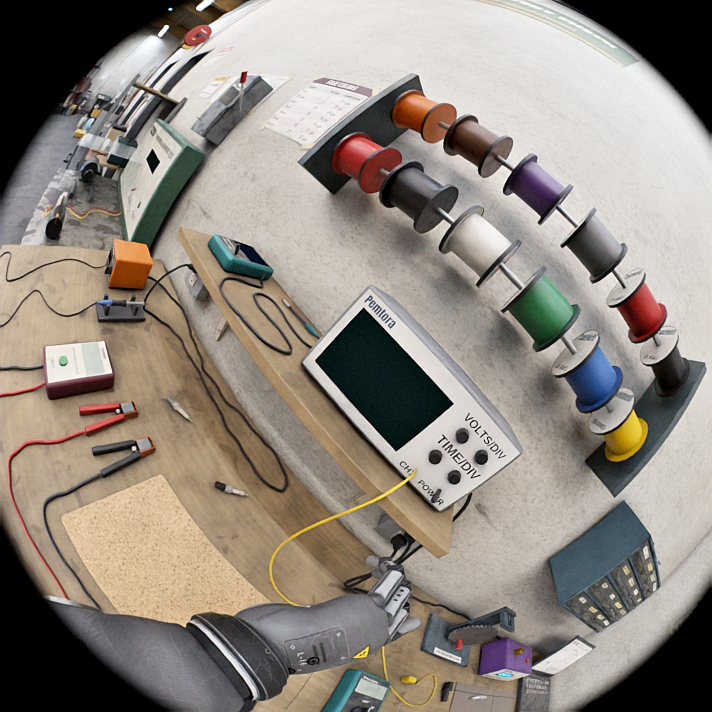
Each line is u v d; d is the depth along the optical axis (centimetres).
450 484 33.0
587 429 40.6
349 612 11.2
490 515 47.8
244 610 9.0
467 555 49.9
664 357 23.6
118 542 17.8
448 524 34.5
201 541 30.1
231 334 63.2
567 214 30.1
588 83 23.6
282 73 53.2
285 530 45.0
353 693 16.2
